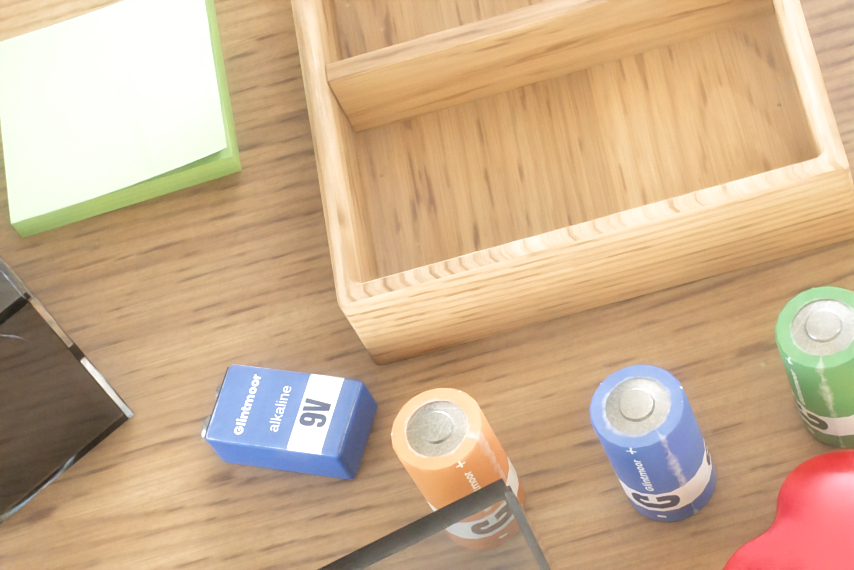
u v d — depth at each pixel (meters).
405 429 0.663
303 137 0.783
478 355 0.725
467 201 0.745
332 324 0.745
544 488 0.697
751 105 0.735
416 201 0.750
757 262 0.713
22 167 0.796
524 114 0.756
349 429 0.706
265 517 0.718
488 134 0.756
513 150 0.750
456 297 0.705
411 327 0.716
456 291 0.702
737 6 0.742
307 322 0.748
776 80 0.737
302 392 0.714
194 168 0.778
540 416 0.709
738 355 0.702
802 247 0.710
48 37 0.822
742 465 0.684
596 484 0.693
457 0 0.785
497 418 0.713
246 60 0.806
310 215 0.767
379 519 0.707
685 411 0.644
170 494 0.730
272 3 0.815
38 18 0.840
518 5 0.777
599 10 0.734
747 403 0.693
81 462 0.745
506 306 0.713
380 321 0.710
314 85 0.741
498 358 0.723
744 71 0.741
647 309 0.717
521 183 0.743
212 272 0.767
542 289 0.708
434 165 0.755
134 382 0.754
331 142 0.730
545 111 0.754
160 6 0.813
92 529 0.732
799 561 0.619
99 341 0.765
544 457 0.702
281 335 0.748
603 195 0.733
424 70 0.747
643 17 0.740
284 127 0.788
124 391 0.753
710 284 0.716
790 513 0.630
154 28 0.809
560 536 0.688
